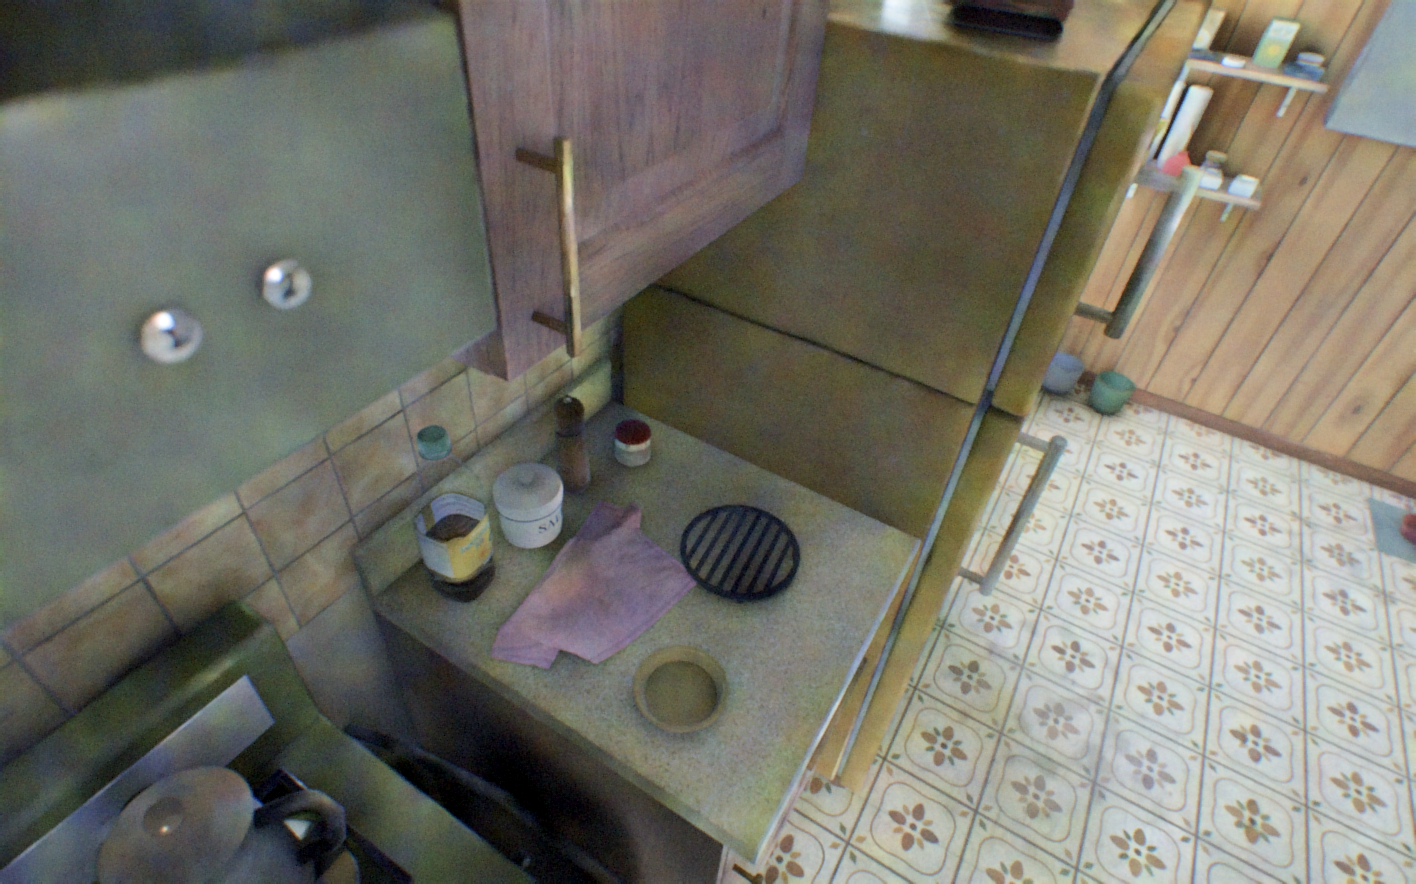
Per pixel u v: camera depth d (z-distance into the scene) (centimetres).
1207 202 256.9
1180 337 284.4
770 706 95.0
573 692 94.7
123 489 21.2
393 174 24.8
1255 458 283.3
